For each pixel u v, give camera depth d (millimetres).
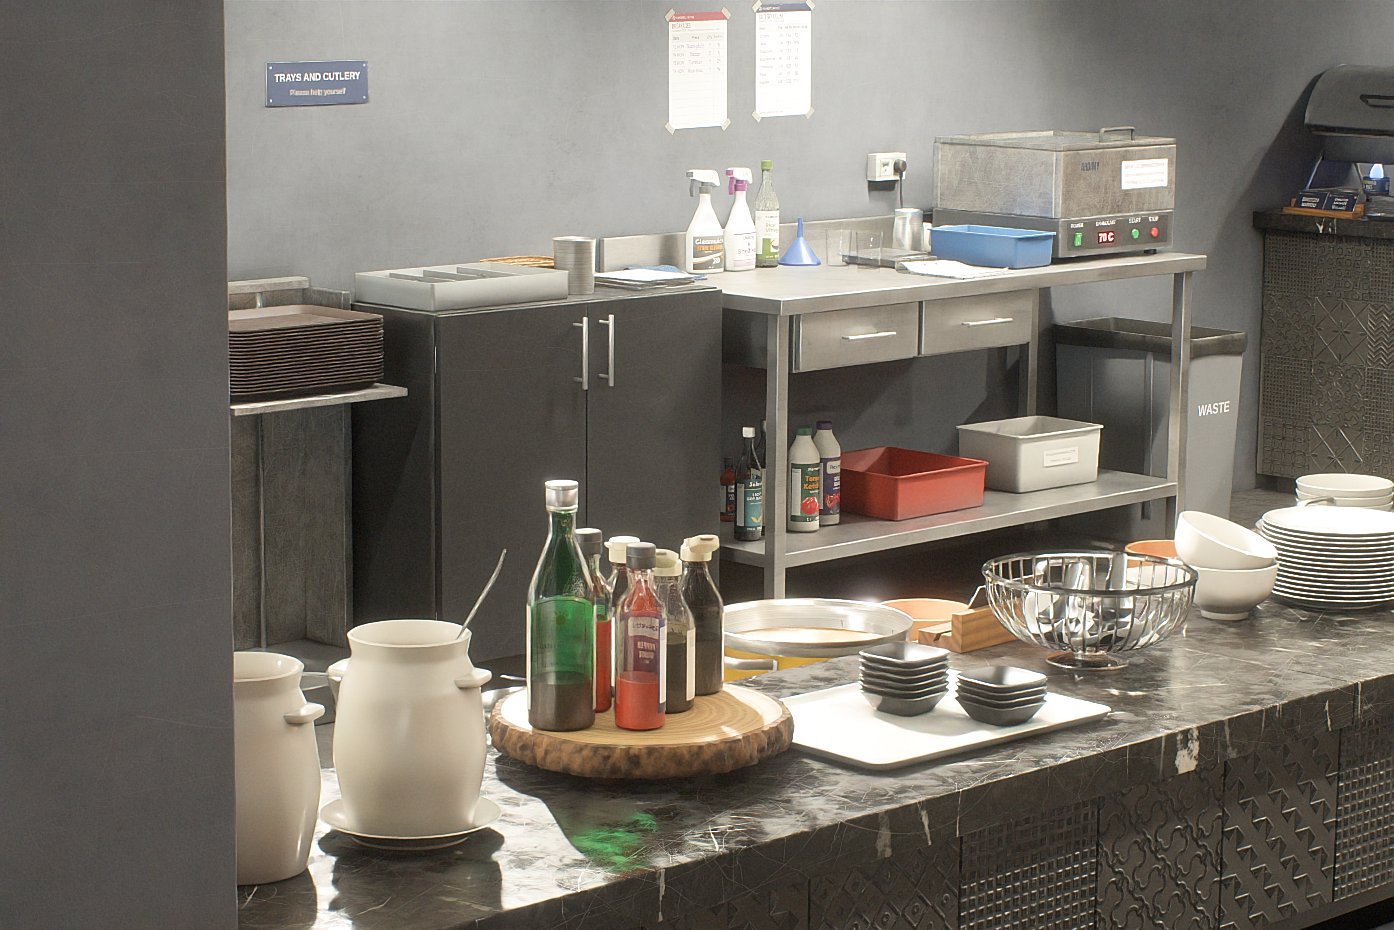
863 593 8698
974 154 8852
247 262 7489
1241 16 10037
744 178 8438
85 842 2238
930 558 9193
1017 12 9289
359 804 2688
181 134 2221
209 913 2321
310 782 2598
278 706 2576
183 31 2211
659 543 7830
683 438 7843
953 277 8311
